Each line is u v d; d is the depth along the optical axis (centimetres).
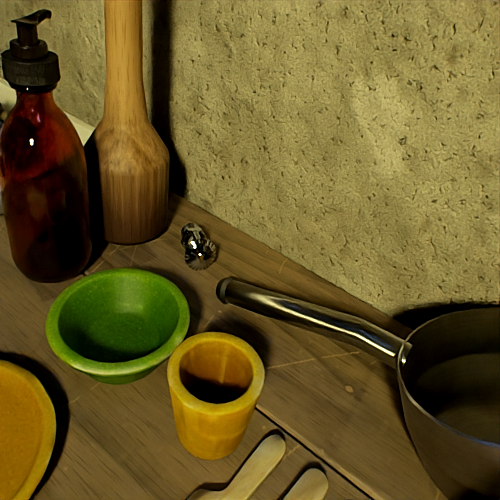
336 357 37.0
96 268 41.5
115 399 31.2
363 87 37.6
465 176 35.2
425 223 38.4
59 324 31.3
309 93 40.7
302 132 42.5
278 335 38.0
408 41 34.3
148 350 33.7
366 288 44.1
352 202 41.8
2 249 41.7
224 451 28.1
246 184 48.8
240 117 46.2
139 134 40.4
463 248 37.2
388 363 31.2
